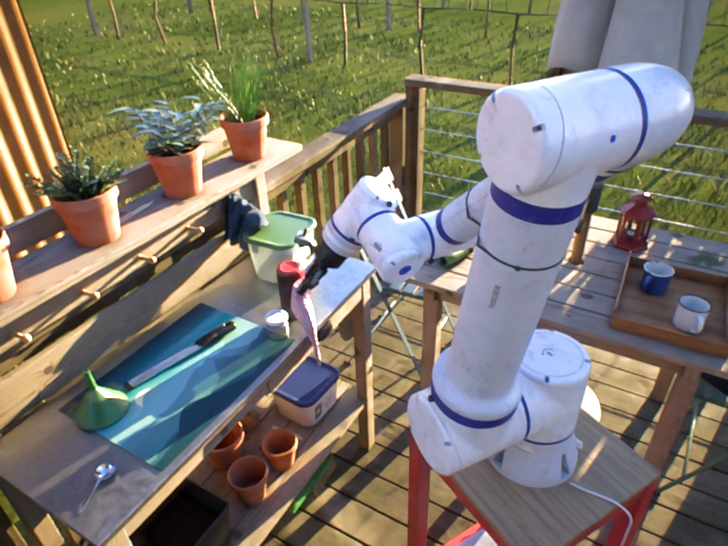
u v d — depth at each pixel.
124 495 1.086
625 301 1.714
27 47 2.624
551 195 0.635
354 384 2.467
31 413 1.295
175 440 1.190
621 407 2.314
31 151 2.733
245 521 1.640
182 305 1.590
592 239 2.030
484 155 0.658
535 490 1.156
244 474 1.716
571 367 1.052
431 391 0.986
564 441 1.126
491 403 0.917
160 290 1.527
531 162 0.588
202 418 1.239
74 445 1.190
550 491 1.153
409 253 1.113
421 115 2.618
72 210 1.094
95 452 1.173
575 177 0.620
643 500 1.208
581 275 1.844
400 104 2.558
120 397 1.265
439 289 1.818
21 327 1.204
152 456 1.158
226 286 1.661
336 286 1.645
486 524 1.128
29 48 2.632
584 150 0.593
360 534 1.888
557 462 1.143
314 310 1.553
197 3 11.881
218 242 1.680
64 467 1.144
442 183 4.178
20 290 1.046
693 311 1.545
